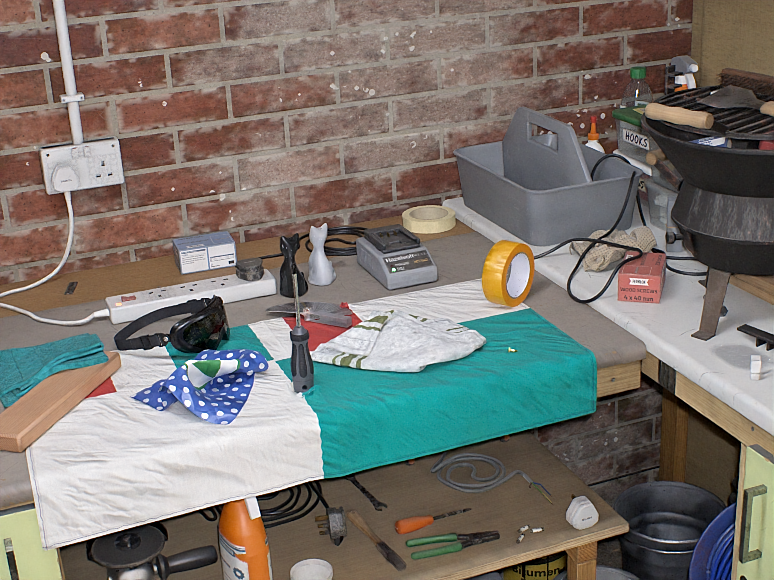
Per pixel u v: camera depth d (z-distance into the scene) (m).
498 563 1.979
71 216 2.245
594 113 2.670
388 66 2.450
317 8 2.354
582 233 2.316
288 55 2.362
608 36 2.623
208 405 1.736
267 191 2.441
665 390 2.995
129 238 2.365
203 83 2.319
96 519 1.640
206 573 1.980
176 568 1.928
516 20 2.523
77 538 1.638
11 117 2.205
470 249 2.351
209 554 1.946
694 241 1.881
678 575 2.679
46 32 2.177
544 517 2.089
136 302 2.092
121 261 2.374
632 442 3.031
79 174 2.250
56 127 2.241
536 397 1.856
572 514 2.043
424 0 2.432
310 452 1.737
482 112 2.565
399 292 2.161
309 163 2.454
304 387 1.800
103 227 2.338
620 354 1.898
